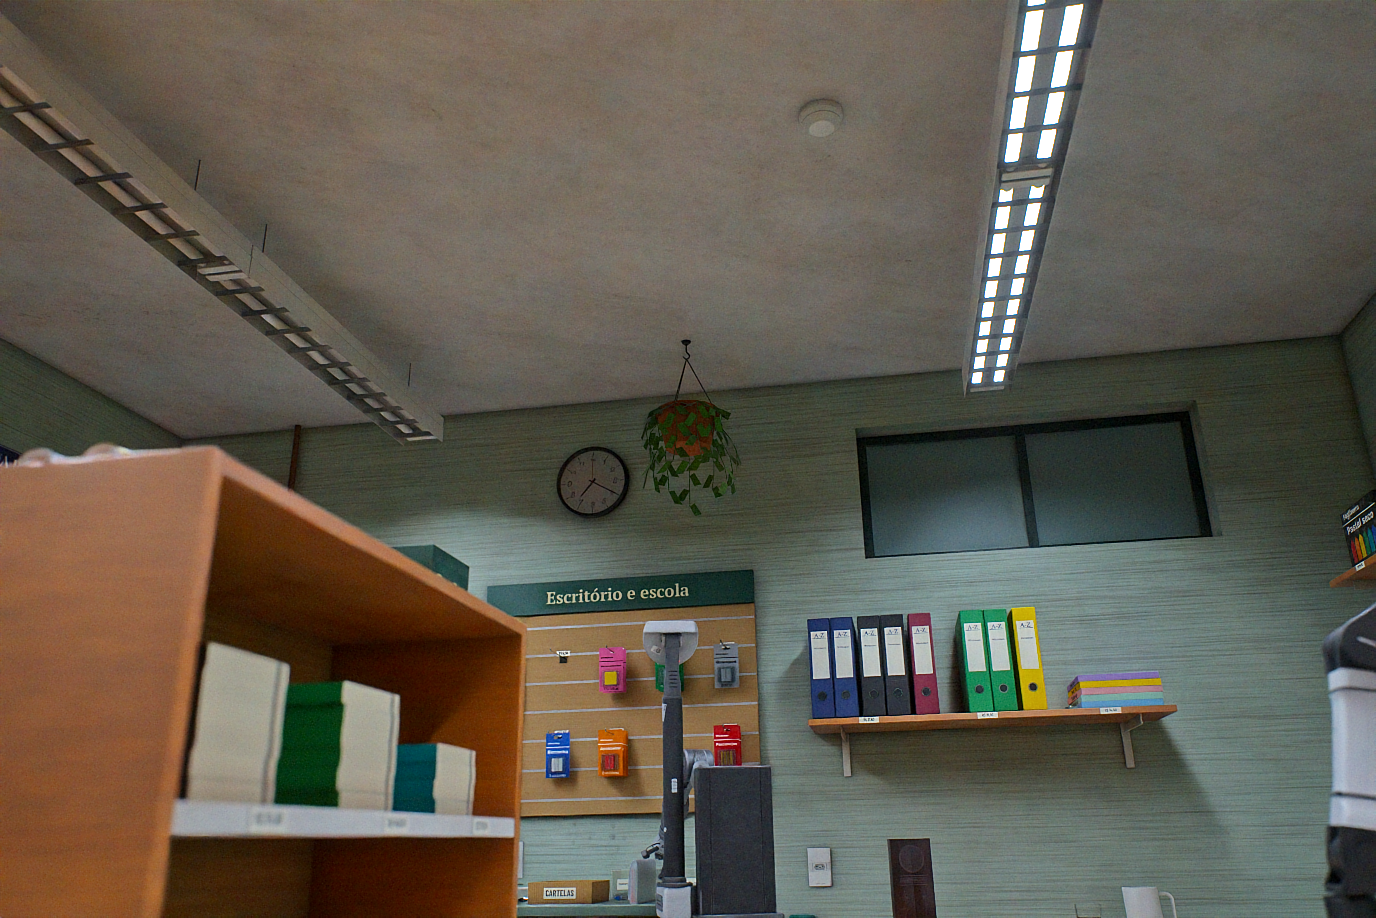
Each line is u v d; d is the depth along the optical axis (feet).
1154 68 8.005
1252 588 11.613
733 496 13.031
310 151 8.747
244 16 7.322
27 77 6.702
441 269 10.568
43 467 3.208
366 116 8.344
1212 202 9.722
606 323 11.732
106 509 3.119
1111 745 11.338
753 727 11.993
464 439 13.958
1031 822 11.226
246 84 7.969
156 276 10.585
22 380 12.016
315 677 5.614
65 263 10.319
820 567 12.543
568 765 12.093
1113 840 11.032
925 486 13.056
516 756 5.443
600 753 11.922
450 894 5.271
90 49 7.591
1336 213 9.937
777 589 12.546
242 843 4.880
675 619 12.570
